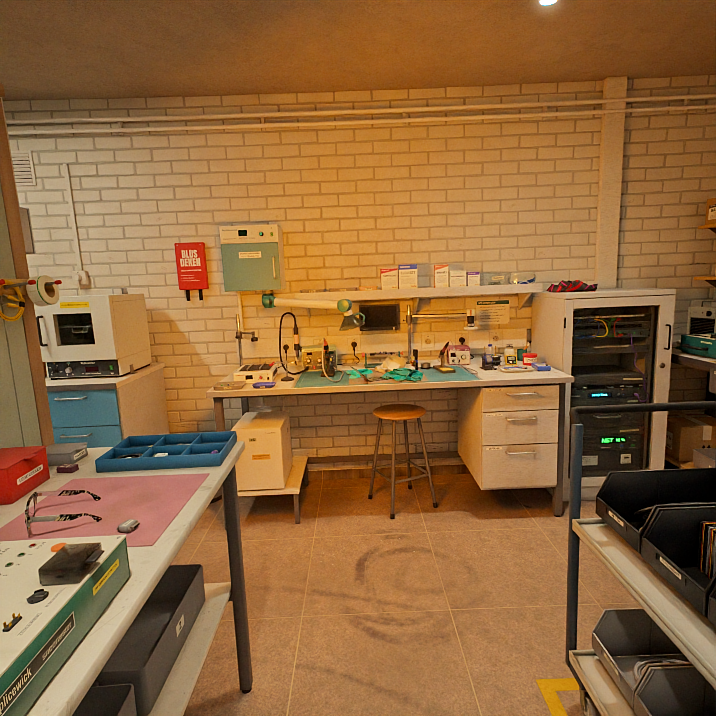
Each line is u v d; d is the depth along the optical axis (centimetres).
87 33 214.6
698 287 310.0
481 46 239.7
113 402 249.9
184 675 119.6
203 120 289.2
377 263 304.1
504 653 170.9
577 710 148.2
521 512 270.7
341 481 321.9
